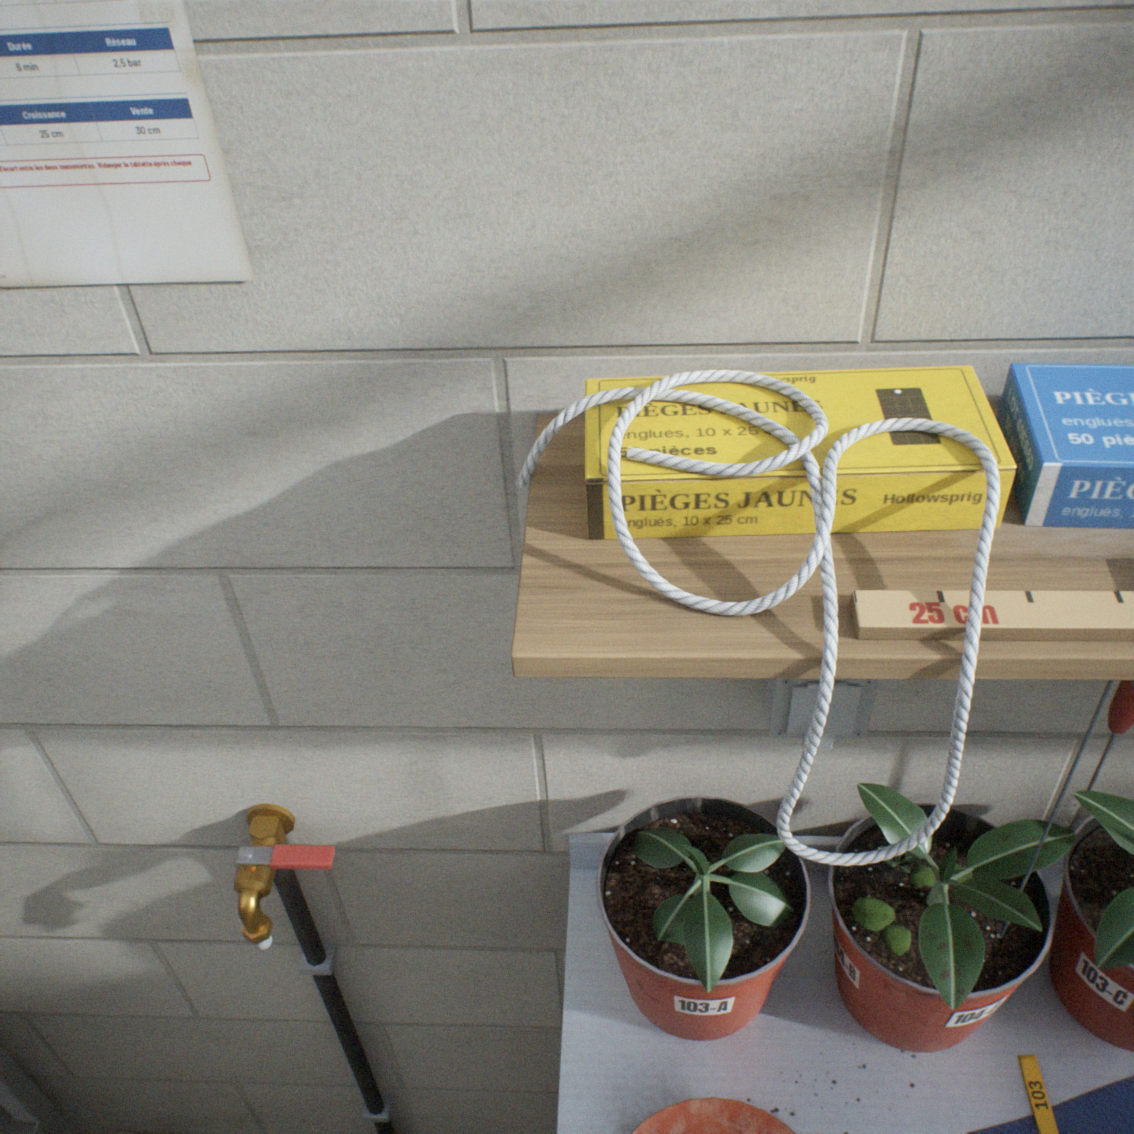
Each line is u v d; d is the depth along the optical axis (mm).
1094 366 752
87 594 993
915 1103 1019
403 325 790
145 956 1449
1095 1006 1019
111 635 1029
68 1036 1628
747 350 789
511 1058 1601
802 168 698
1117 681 1000
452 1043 1577
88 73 680
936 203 709
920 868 1024
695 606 674
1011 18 633
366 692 1065
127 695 1087
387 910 1338
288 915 1300
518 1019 1516
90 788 1197
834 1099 1025
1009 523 720
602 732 1088
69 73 680
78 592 992
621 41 653
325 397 835
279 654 1034
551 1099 1692
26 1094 1659
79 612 1010
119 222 745
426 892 1306
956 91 662
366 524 919
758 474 690
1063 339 770
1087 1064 1035
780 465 681
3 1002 1563
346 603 984
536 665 665
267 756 1142
